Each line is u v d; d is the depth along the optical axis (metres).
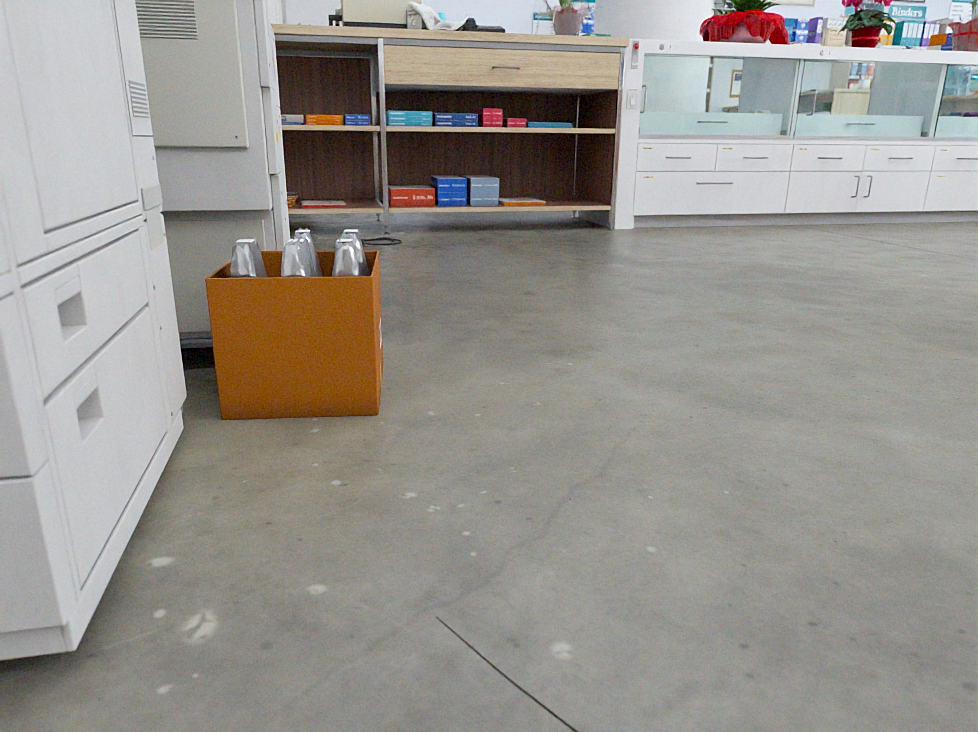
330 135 3.973
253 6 1.286
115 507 0.770
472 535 0.886
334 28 3.244
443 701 0.625
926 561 0.840
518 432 1.196
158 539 0.871
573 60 3.521
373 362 1.232
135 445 0.858
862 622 0.733
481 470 1.059
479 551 0.852
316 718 0.606
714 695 0.635
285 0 5.941
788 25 9.355
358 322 1.207
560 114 4.202
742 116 3.936
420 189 3.622
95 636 0.702
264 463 1.075
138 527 0.897
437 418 1.253
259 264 1.243
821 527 0.912
